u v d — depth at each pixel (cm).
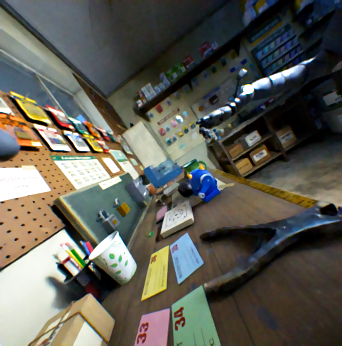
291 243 15.2
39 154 43.0
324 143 161.4
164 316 17.0
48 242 32.6
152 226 46.6
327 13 168.8
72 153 57.9
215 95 203.5
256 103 209.6
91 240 37.1
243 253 18.3
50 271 29.8
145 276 26.1
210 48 178.4
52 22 103.6
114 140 121.3
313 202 18.6
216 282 15.4
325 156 140.5
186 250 25.3
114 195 59.1
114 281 30.3
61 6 99.0
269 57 193.1
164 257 27.4
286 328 10.7
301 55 194.9
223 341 12.1
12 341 20.8
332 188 104.1
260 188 28.6
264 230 18.2
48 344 15.5
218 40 197.9
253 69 195.5
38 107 52.5
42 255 30.2
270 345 10.4
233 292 15.0
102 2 110.9
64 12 102.7
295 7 181.0
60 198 35.3
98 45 138.7
